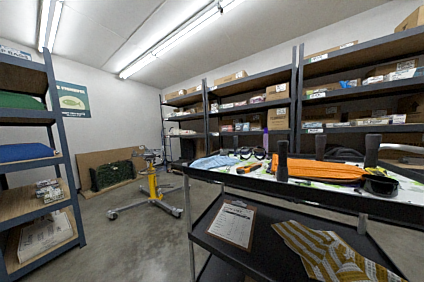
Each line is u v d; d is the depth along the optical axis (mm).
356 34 1453
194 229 617
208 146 2158
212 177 454
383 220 1141
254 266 437
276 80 1820
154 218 1383
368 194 285
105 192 2077
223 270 713
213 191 1927
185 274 823
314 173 377
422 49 1216
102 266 901
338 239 520
